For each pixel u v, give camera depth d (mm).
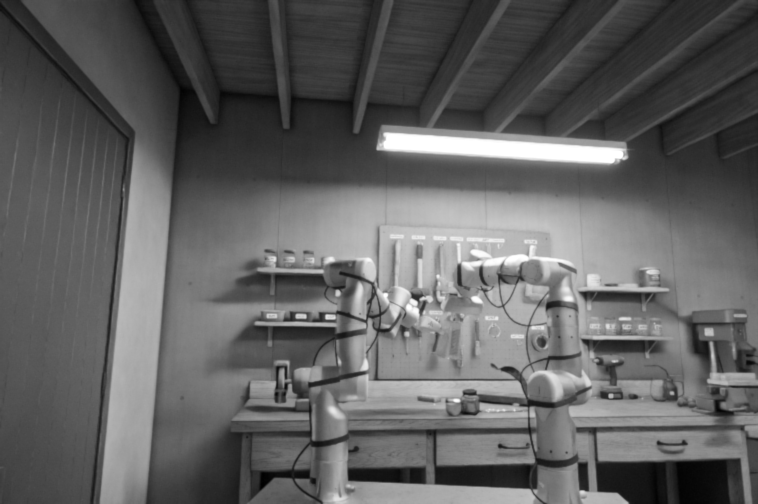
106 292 1905
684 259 3127
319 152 2898
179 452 2544
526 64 2477
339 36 2312
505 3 1757
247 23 2223
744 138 3098
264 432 2029
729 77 2243
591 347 2941
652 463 2890
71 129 1587
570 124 2825
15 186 1297
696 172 3238
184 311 2654
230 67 2601
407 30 2259
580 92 2731
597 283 2877
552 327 1696
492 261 1922
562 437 1568
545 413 1592
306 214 2830
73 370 1658
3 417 1281
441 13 2134
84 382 1744
